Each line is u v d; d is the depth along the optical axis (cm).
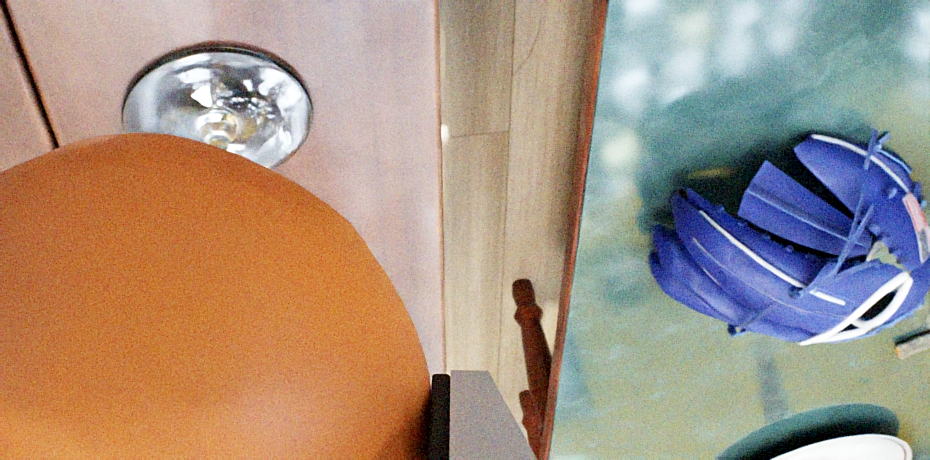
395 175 44.2
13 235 10.0
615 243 99.7
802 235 89.5
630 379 119.3
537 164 162.4
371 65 39.5
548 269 183.1
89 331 9.5
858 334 98.6
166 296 9.7
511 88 149.7
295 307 10.3
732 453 138.3
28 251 9.8
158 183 10.5
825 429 137.4
